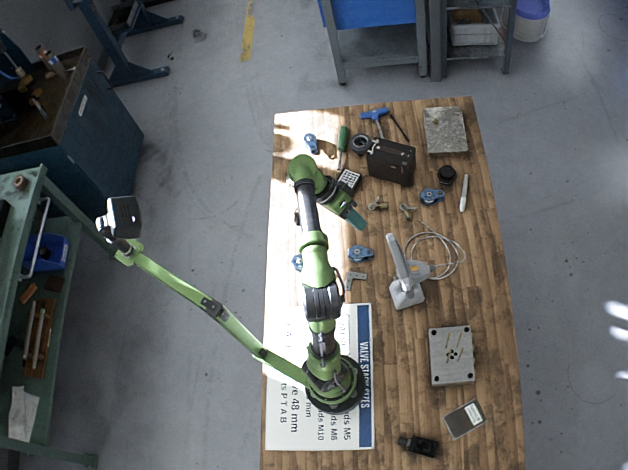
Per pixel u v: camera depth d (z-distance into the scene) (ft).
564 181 8.175
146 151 10.372
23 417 6.606
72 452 6.943
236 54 11.219
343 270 5.192
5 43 7.774
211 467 7.171
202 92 10.844
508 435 4.101
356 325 4.891
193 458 7.283
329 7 8.343
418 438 4.199
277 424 4.585
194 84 11.027
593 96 8.864
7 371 7.045
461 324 4.685
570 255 7.558
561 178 8.213
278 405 4.671
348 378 4.185
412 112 5.941
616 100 8.716
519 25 9.502
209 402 7.672
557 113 8.843
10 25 8.326
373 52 9.555
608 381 6.499
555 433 6.369
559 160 8.381
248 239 8.889
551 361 6.879
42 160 7.782
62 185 8.475
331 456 4.357
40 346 7.092
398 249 4.236
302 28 11.210
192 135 10.296
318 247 3.285
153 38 12.261
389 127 5.901
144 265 3.859
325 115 6.169
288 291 5.204
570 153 8.398
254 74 10.773
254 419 7.420
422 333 4.728
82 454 7.589
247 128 10.072
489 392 4.328
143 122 10.810
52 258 7.851
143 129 10.704
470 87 9.501
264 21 11.610
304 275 3.241
